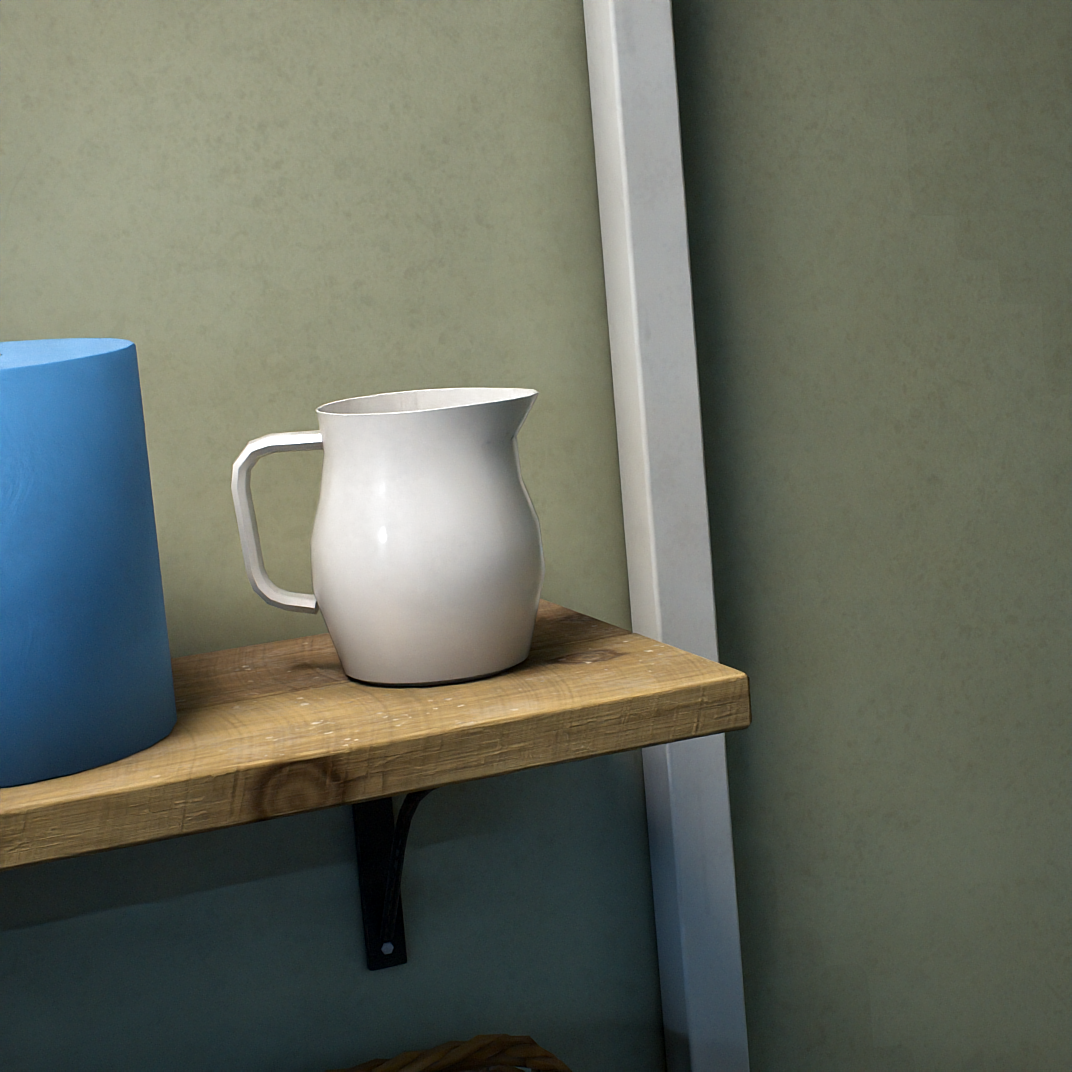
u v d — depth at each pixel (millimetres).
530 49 1450
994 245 1592
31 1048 1401
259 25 1385
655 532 1473
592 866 1529
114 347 1192
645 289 1452
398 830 1411
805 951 1598
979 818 1640
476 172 1446
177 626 1406
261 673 1342
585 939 1533
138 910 1417
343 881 1465
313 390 1422
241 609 1420
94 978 1411
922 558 1599
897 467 1583
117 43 1354
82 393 1148
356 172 1417
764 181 1521
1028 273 1605
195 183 1381
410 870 1481
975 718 1629
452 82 1434
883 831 1611
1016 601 1631
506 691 1251
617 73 1429
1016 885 1658
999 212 1591
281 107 1395
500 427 1271
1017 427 1616
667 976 1541
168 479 1394
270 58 1389
